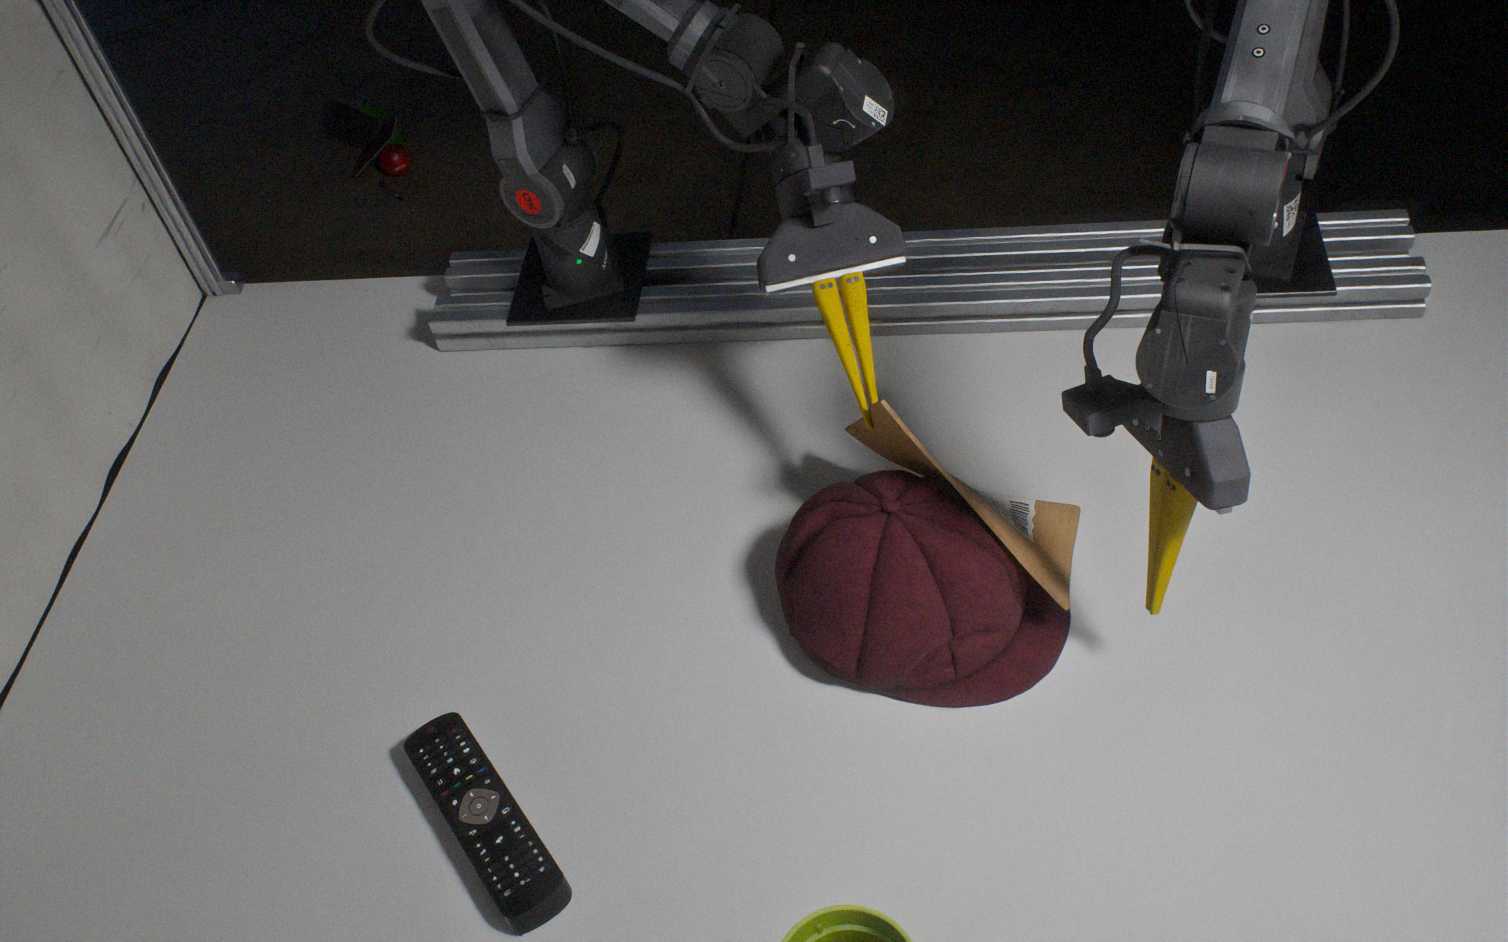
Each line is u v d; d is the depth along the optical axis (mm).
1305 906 937
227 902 1039
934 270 1376
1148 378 837
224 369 1436
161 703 1167
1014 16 3273
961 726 1059
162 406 1411
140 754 1136
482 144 3200
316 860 1052
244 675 1175
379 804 1077
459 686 1140
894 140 3016
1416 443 1182
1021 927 952
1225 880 956
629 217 2955
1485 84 2890
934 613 1039
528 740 1098
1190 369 823
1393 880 941
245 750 1125
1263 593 1103
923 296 1318
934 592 1037
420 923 1008
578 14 3523
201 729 1144
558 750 1089
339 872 1043
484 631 1174
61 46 1296
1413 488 1152
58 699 1183
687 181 3012
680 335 1367
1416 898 932
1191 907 946
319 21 3663
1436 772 988
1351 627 1073
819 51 1075
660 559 1201
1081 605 1117
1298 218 1314
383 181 3153
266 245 3049
